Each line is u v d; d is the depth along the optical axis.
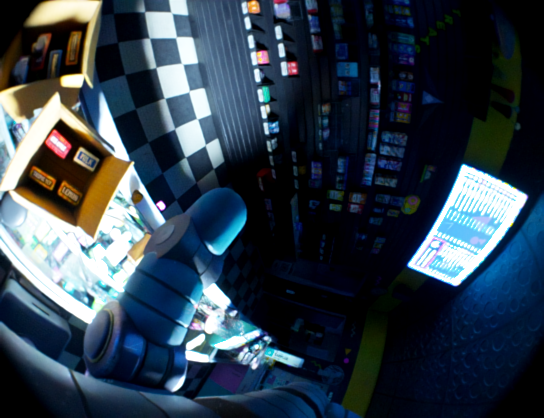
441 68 0.574
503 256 0.533
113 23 0.437
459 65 0.465
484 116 0.451
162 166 1.301
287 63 0.980
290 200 1.936
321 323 3.830
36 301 0.267
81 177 0.235
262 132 1.592
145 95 0.973
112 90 0.720
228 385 1.885
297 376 2.256
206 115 1.620
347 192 1.615
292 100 1.275
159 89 1.062
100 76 0.591
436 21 0.351
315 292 3.403
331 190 1.648
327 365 2.336
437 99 0.723
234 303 2.759
